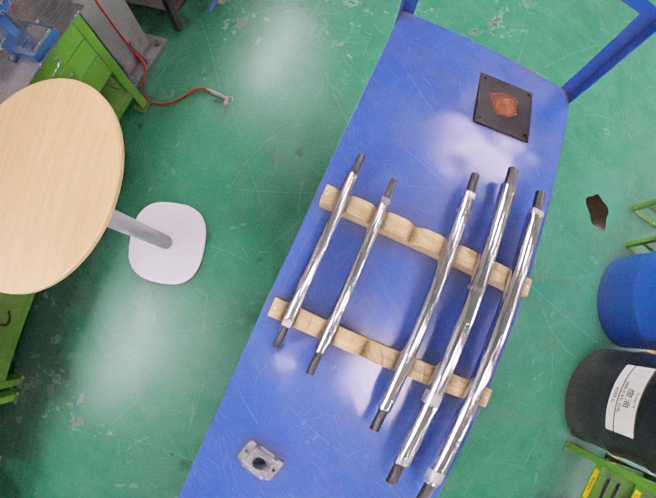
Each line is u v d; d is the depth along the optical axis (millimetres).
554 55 2021
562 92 864
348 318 778
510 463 1647
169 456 1674
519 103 847
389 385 700
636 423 1154
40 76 1171
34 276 755
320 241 748
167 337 1769
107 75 1539
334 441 737
